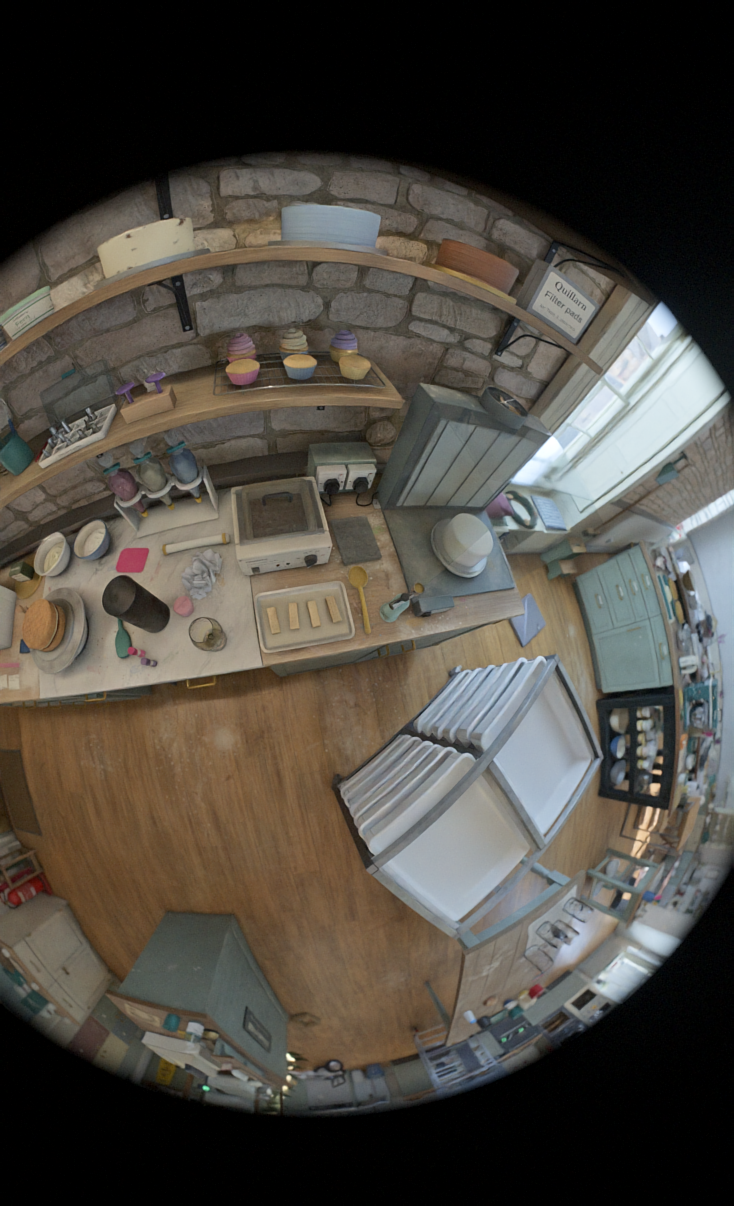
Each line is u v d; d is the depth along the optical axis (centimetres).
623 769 135.5
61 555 66.4
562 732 85.0
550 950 48.1
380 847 73.4
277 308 32.8
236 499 68.9
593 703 168.0
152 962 63.1
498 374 48.8
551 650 175.4
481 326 33.6
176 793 139.7
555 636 178.5
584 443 99.5
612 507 113.3
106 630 70.5
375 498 85.5
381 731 156.0
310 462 75.0
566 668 173.1
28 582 70.6
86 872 114.5
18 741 132.0
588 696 169.1
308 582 77.2
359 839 78.1
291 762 149.2
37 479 35.9
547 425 59.4
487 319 30.7
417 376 54.7
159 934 89.3
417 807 77.2
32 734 135.5
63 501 68.4
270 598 75.4
